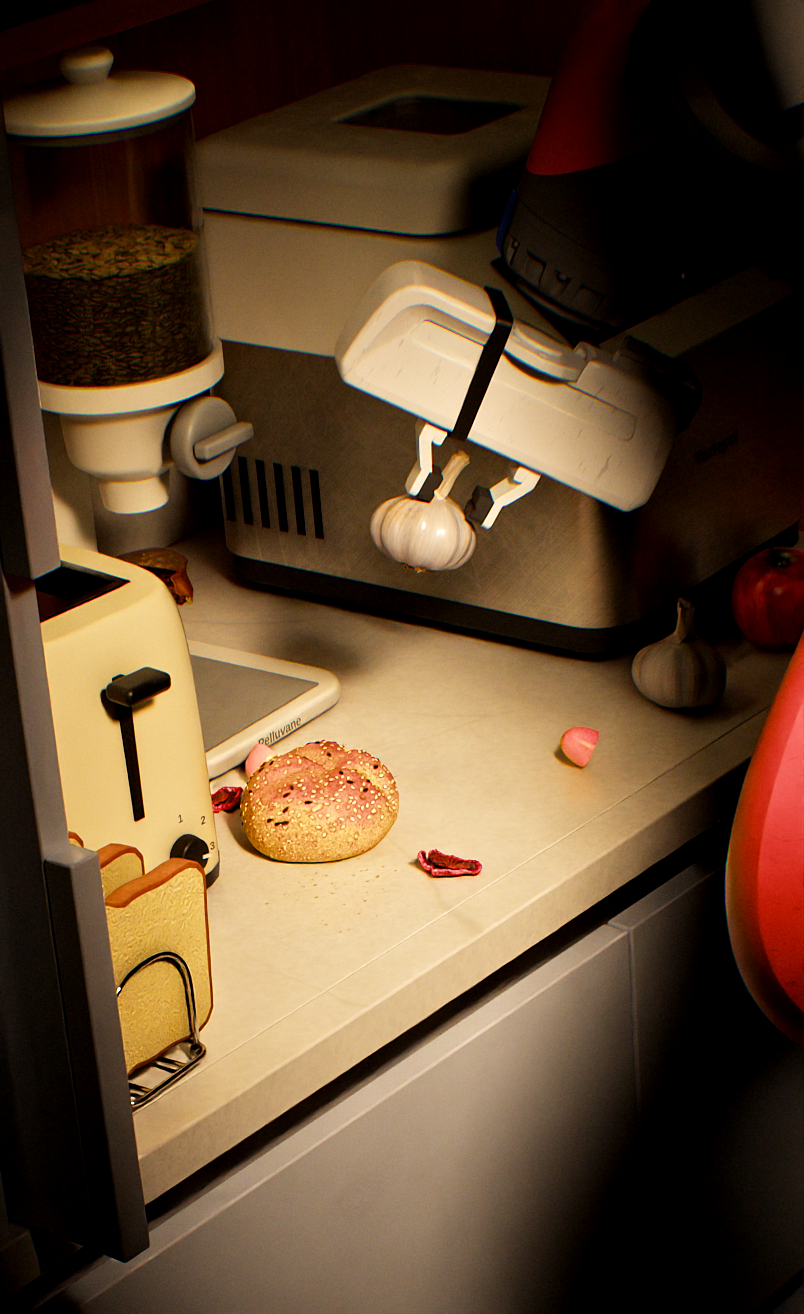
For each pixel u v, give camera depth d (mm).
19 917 1594
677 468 2207
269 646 2326
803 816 1443
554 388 1902
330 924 1958
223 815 2099
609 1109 2091
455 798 2088
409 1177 1948
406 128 2332
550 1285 2095
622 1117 2105
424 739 2168
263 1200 1850
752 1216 2264
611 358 1916
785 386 2289
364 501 2287
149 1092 1791
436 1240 1986
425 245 2155
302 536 2338
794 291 2330
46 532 1480
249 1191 1838
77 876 1557
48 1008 1610
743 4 1433
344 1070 1867
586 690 2211
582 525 2178
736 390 2241
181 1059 1838
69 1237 1681
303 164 2193
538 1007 2002
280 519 2344
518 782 2099
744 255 2268
